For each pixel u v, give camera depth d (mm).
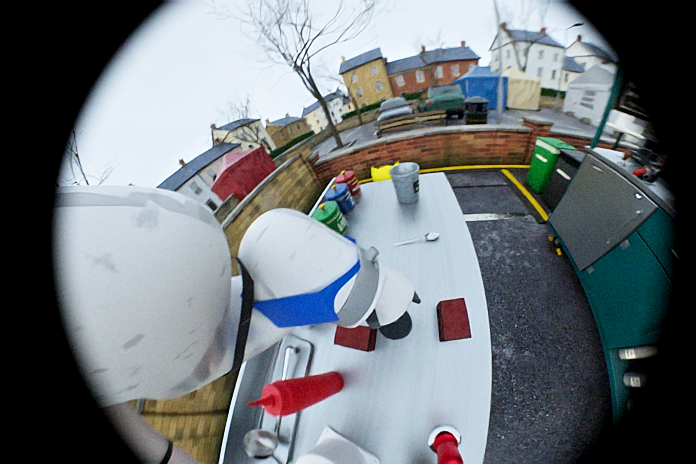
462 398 137
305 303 82
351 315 96
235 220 1291
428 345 224
